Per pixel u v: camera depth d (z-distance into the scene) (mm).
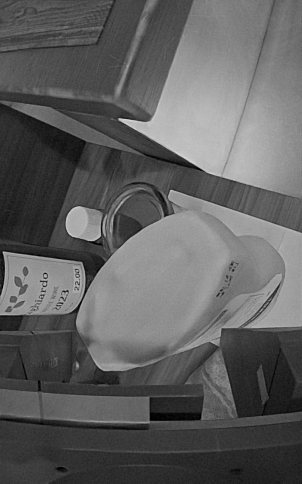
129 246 176
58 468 73
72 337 181
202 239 154
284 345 94
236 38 369
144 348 157
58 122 2134
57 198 498
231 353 155
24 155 445
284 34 396
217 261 145
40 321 486
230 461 65
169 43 244
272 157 380
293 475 66
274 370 97
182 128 342
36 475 74
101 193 464
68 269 362
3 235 454
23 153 443
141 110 243
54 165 479
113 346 170
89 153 496
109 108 250
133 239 176
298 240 289
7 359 102
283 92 385
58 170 486
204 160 384
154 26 230
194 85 338
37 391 85
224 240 151
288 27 394
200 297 146
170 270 161
